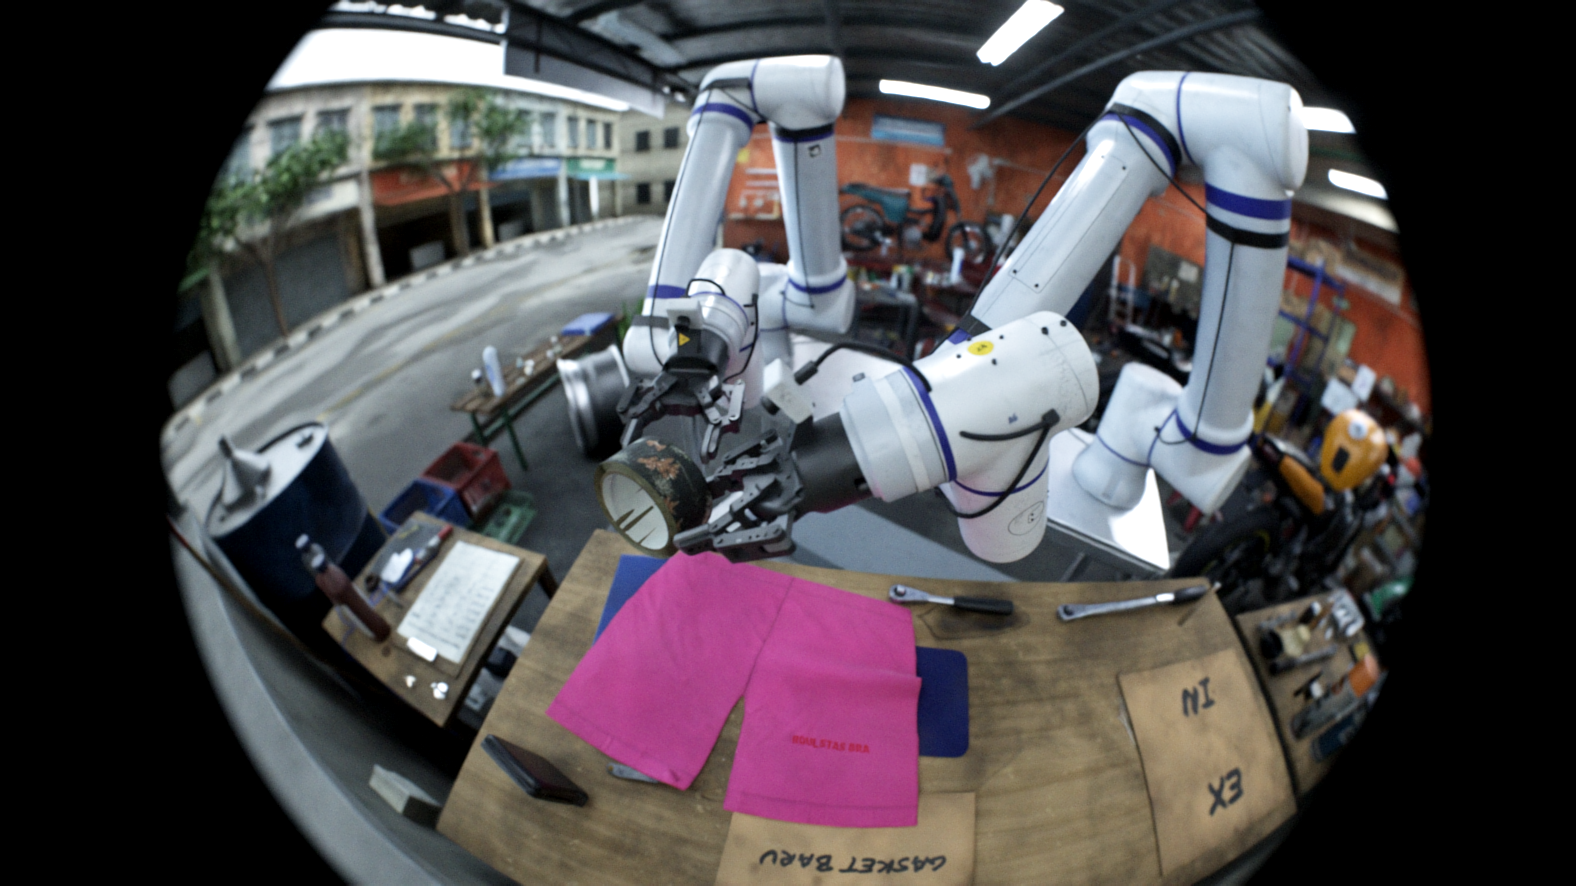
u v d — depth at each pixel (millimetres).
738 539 293
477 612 617
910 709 424
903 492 298
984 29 1938
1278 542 1003
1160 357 1779
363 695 741
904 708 425
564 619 502
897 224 3981
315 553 423
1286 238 211
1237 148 192
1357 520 653
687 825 297
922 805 319
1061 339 251
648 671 452
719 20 2119
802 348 1350
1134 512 706
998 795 319
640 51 2519
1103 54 1684
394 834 144
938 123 4628
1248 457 445
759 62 559
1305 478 703
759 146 5191
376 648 475
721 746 383
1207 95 187
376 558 655
